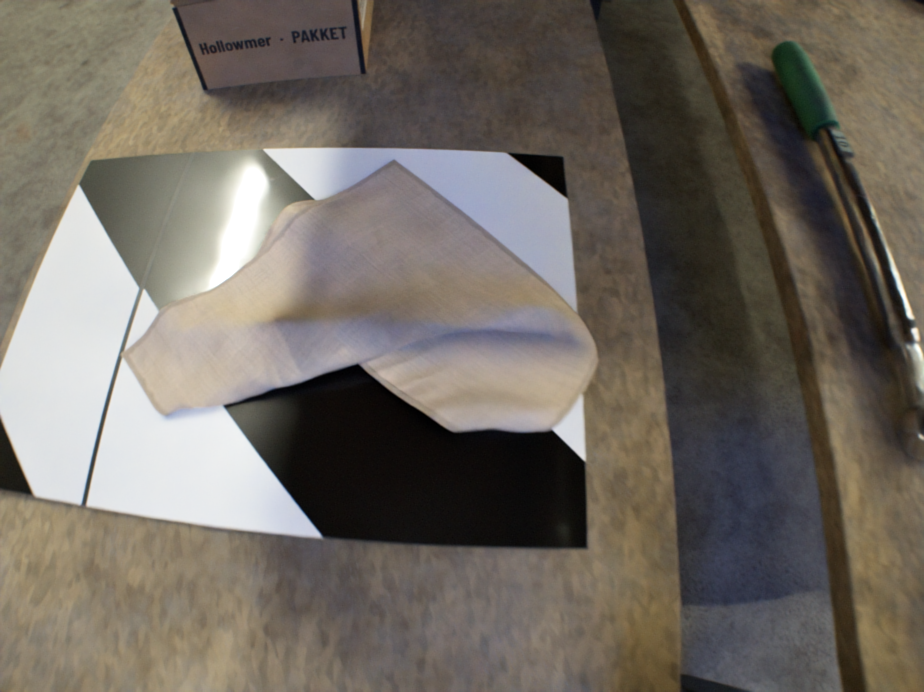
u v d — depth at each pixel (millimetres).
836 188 340
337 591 266
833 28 465
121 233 360
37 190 739
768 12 468
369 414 304
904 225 343
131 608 255
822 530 530
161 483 283
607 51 884
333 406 306
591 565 273
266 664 247
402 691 244
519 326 304
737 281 672
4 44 937
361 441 298
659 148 775
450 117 414
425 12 485
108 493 279
